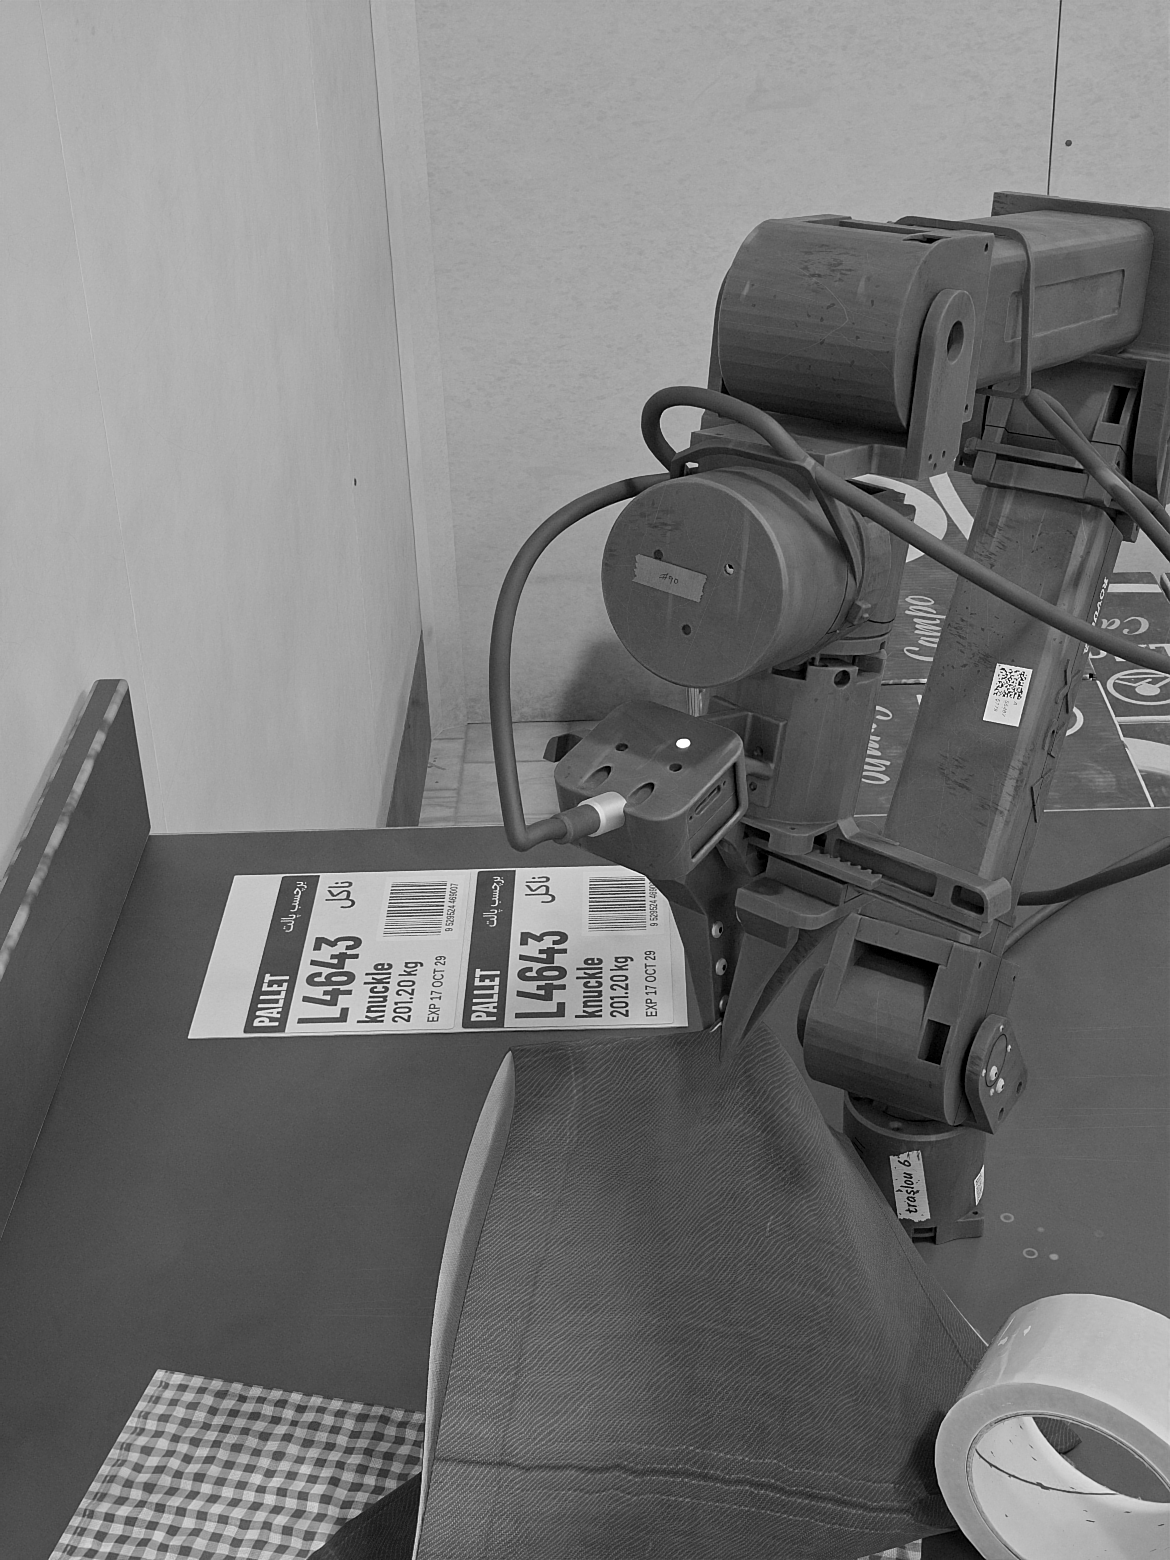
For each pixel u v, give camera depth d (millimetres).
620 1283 748
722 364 675
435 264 2843
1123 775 1982
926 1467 780
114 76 1317
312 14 2153
